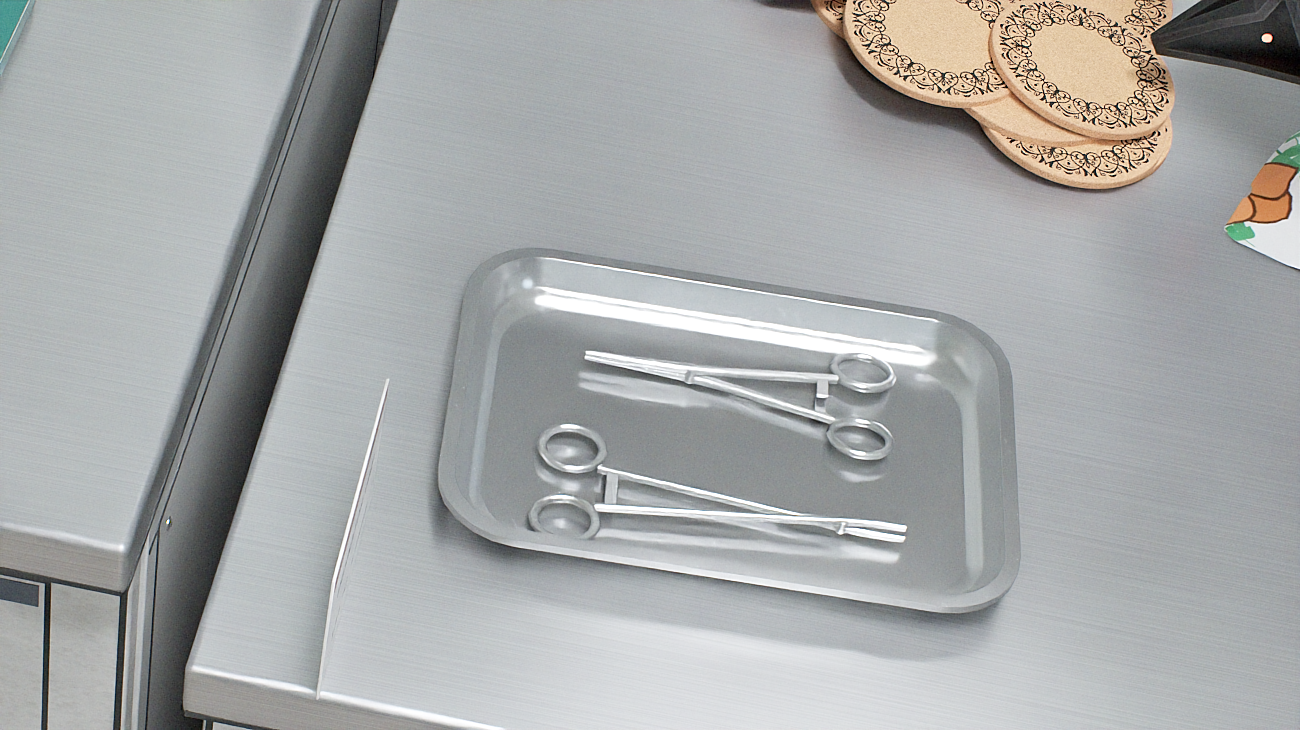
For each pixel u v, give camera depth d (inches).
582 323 51.30
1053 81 56.82
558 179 54.00
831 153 55.81
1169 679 47.54
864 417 50.73
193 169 53.78
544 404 49.72
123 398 49.39
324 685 44.69
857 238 54.15
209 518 57.75
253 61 56.27
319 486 47.60
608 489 48.03
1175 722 46.90
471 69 55.90
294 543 46.64
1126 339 53.32
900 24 57.29
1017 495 48.88
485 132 54.63
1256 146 58.05
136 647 51.76
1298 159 57.04
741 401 50.53
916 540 48.82
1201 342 53.59
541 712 44.98
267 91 55.70
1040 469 50.55
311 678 44.75
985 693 46.69
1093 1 60.36
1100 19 58.68
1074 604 48.39
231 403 57.45
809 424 50.39
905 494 49.55
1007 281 53.95
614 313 51.55
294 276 64.21
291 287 64.06
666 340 51.33
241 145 54.47
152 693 54.53
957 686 46.71
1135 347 53.20
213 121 54.83
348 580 45.87
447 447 47.59
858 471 49.76
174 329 50.75
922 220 54.82
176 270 51.81
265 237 57.40
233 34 56.75
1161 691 47.33
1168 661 47.82
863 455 49.58
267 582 45.97
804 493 49.19
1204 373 53.00
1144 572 49.18
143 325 50.70
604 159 54.62
